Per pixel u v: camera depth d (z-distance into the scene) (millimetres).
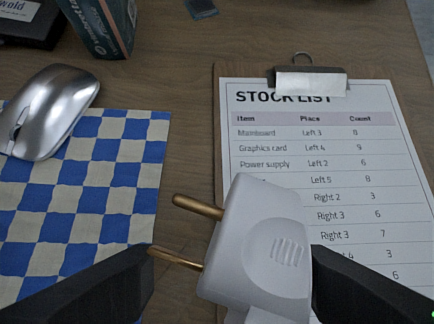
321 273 92
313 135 238
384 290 74
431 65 1322
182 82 256
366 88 266
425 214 216
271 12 307
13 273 178
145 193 207
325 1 323
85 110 229
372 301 73
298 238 90
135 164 216
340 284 85
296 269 88
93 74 251
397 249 202
